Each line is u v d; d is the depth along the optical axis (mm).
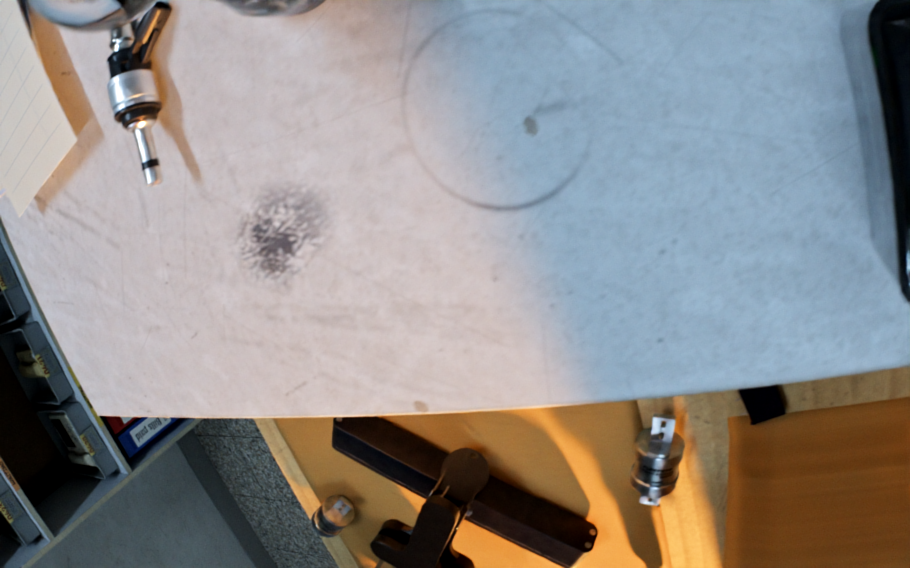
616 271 163
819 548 195
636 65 137
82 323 318
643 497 320
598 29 137
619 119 145
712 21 124
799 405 272
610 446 335
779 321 147
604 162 152
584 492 359
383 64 167
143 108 197
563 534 354
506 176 166
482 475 367
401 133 174
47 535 1255
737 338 155
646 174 148
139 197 242
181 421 1788
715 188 141
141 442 1600
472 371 201
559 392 190
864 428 243
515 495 372
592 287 169
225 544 2129
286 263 218
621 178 152
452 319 196
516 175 164
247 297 236
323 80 177
